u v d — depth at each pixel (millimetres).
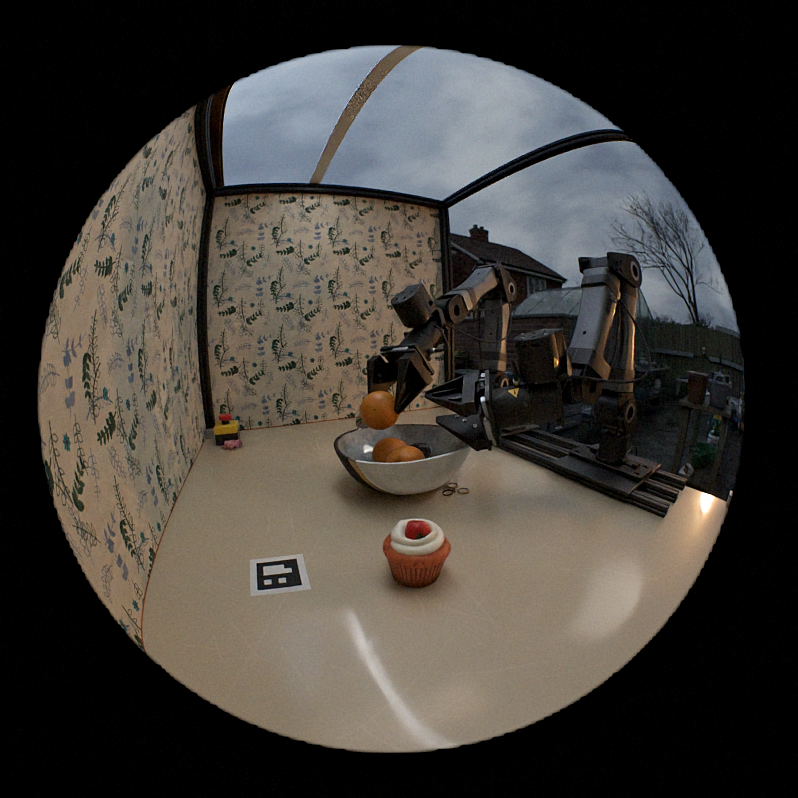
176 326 584
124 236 248
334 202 931
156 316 443
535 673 165
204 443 808
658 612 158
